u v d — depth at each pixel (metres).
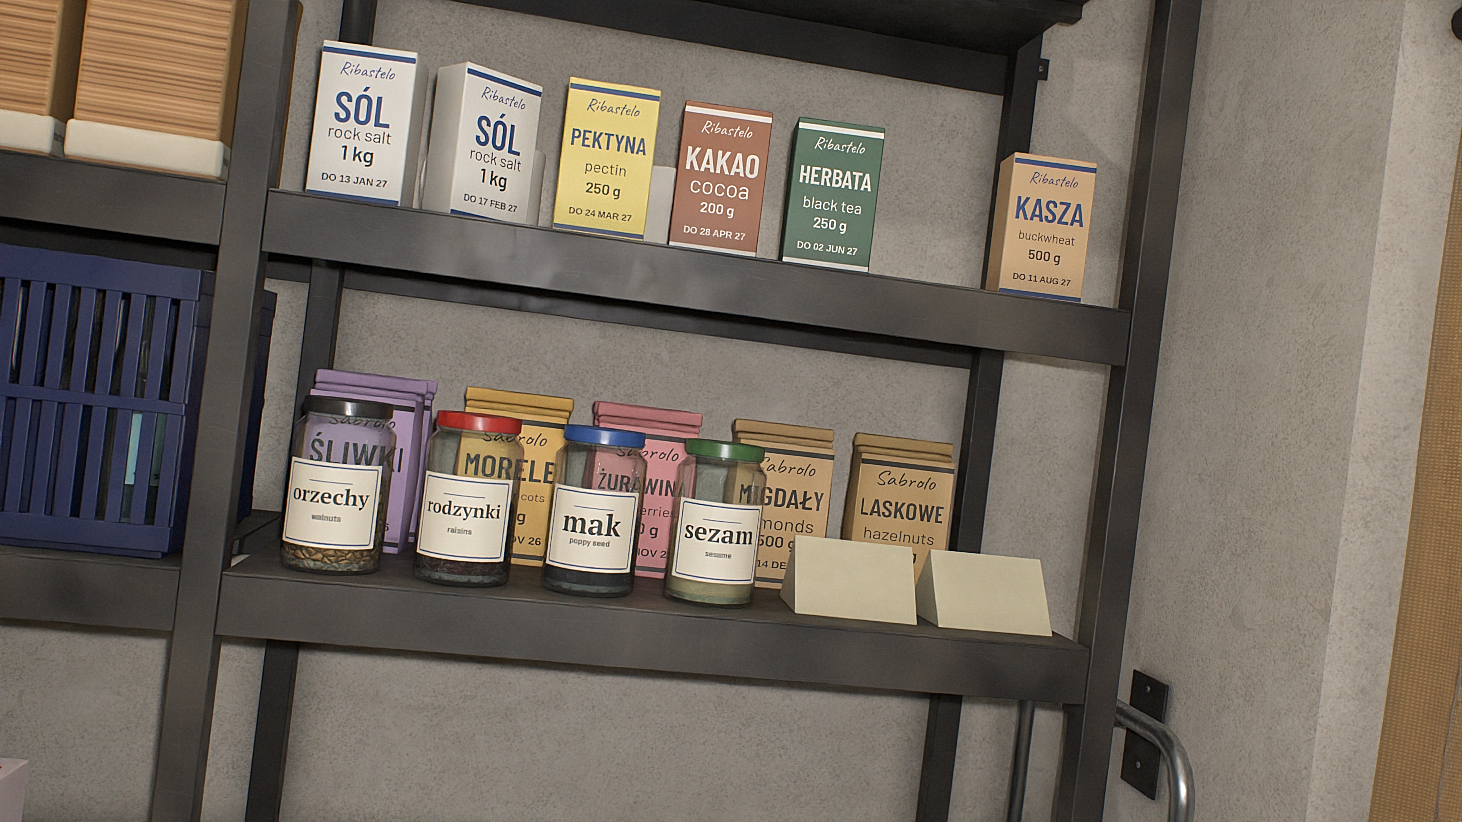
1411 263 1.154
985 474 1.599
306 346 1.448
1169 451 1.474
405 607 1.079
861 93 1.600
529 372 1.534
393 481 1.263
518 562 1.289
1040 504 1.657
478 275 1.084
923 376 1.624
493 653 1.094
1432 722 1.102
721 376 1.577
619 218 1.145
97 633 1.453
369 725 1.510
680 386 1.568
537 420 1.294
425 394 1.294
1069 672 1.190
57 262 1.045
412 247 1.073
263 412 1.480
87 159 1.046
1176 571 1.426
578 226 1.141
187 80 1.062
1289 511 1.228
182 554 1.046
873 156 1.189
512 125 1.169
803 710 1.606
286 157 1.478
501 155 1.163
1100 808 1.197
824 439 1.372
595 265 1.101
